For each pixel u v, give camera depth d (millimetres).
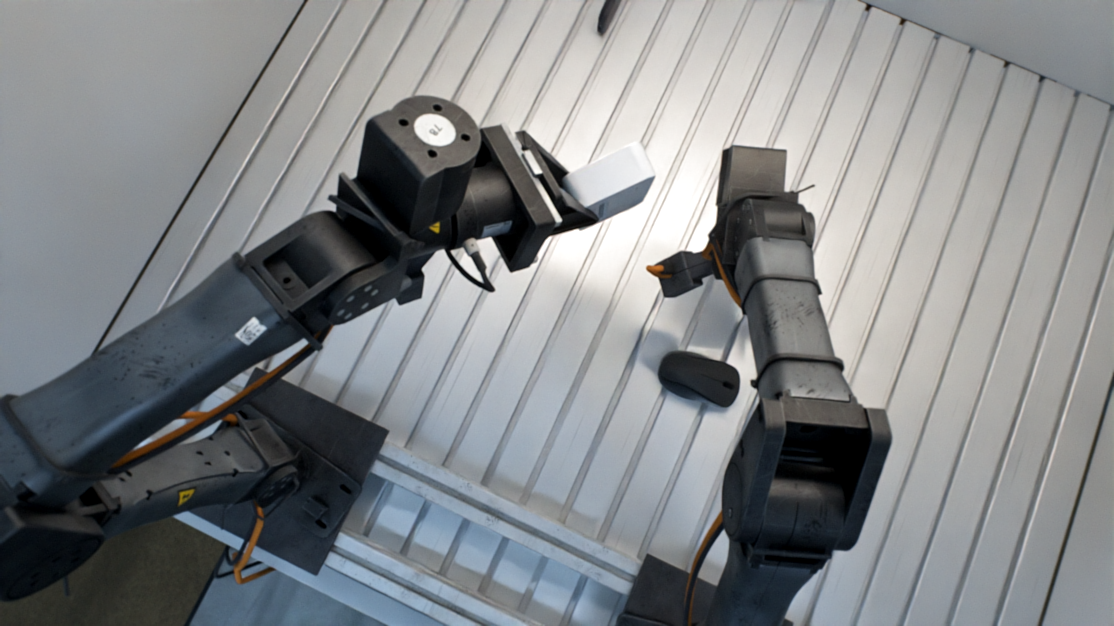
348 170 907
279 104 926
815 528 462
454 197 442
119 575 1603
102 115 715
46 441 358
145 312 868
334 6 955
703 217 899
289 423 796
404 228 441
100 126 719
